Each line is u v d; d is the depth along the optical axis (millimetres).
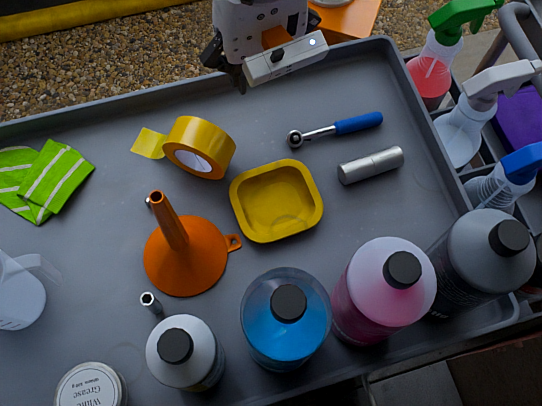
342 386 1374
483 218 495
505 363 1077
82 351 629
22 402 606
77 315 646
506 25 769
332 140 749
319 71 794
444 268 515
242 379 621
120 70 1749
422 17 1861
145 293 597
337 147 745
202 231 658
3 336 634
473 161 1091
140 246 682
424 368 1396
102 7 1792
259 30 542
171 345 456
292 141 730
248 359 630
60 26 1786
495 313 658
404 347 640
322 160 736
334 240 691
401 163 716
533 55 743
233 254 680
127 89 1716
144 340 636
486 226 484
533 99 1101
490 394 1185
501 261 470
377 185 723
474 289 490
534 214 1051
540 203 1061
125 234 687
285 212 700
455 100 855
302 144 745
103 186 713
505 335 1434
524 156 600
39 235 684
